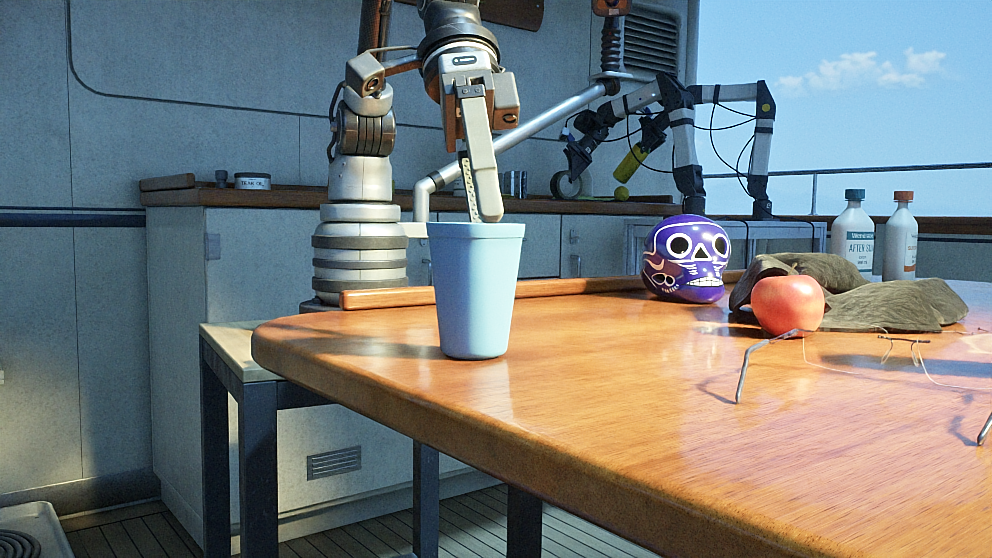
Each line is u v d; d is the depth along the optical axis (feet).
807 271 2.633
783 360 1.828
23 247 6.266
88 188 6.527
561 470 1.106
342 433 6.213
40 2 6.197
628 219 7.539
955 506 0.901
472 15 2.022
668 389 1.498
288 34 7.489
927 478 0.999
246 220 5.572
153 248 6.640
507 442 1.209
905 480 0.990
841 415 1.317
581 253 7.747
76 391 6.601
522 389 1.479
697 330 2.303
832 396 1.459
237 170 7.308
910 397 1.461
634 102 7.799
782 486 0.960
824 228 8.228
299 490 6.016
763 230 7.453
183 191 5.628
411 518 6.771
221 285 5.498
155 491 7.078
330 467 6.150
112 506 6.861
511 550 3.437
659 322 2.468
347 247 3.320
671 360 1.807
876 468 1.036
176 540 6.244
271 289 5.734
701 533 0.907
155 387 6.812
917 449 1.126
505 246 1.742
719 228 3.133
